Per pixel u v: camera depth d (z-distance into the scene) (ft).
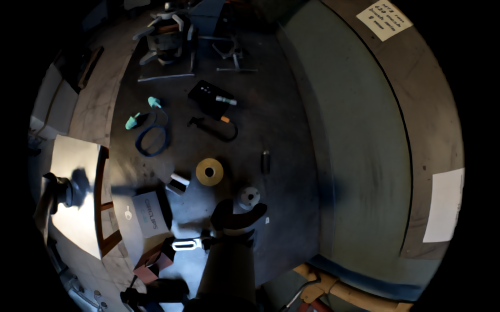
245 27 1.503
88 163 0.705
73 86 1.470
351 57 0.849
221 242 0.523
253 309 0.231
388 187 0.783
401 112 0.557
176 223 0.980
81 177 0.648
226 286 0.306
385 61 0.483
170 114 1.046
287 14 1.343
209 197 1.107
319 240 1.534
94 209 0.698
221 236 0.565
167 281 0.828
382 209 0.829
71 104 1.601
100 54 2.114
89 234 0.595
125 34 2.615
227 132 1.221
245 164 1.252
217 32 1.259
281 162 1.397
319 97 1.468
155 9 3.109
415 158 0.470
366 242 0.944
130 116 0.833
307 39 1.283
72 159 0.589
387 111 0.703
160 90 1.017
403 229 0.538
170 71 1.029
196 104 1.028
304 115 1.617
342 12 0.531
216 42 1.280
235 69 1.240
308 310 0.883
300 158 1.502
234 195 1.186
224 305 0.257
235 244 0.510
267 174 1.238
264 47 1.556
